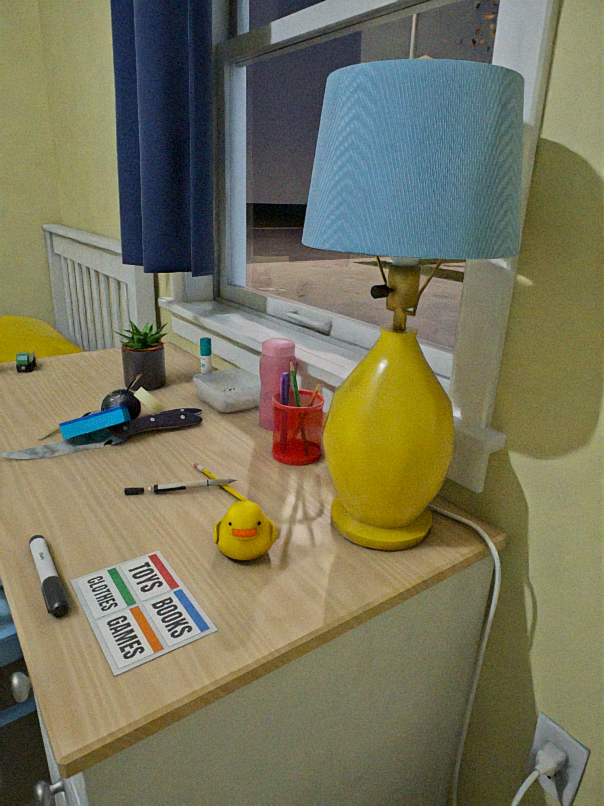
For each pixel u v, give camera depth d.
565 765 0.709
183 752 0.492
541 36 0.561
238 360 1.238
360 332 1.029
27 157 2.242
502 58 0.606
